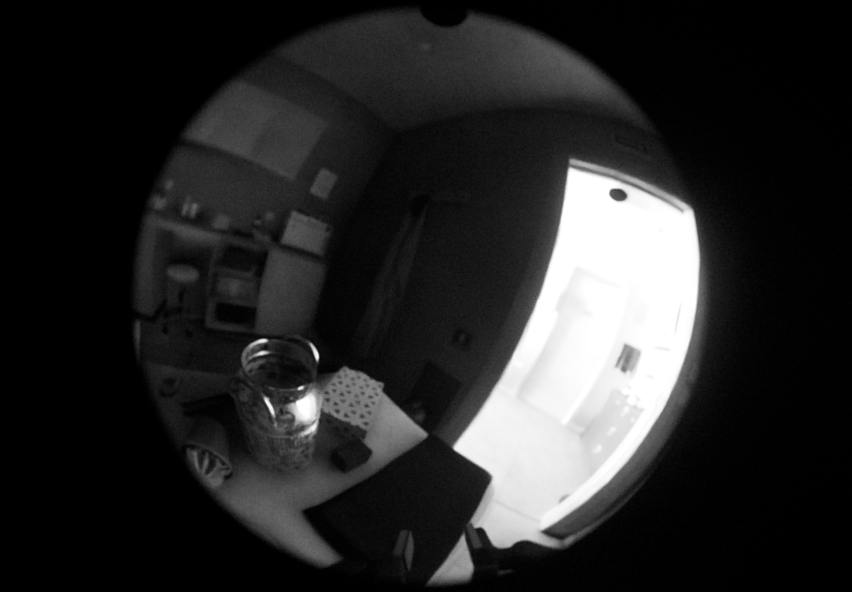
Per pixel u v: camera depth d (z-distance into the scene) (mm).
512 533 349
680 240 517
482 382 840
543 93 607
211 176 682
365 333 1179
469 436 1280
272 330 1321
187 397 148
